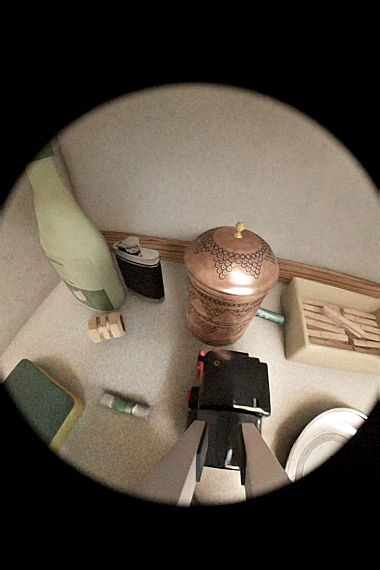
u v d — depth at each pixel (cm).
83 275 17.9
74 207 14.7
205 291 14.7
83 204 28.2
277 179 19.7
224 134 17.2
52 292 26.3
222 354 15.4
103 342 21.3
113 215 29.1
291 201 21.3
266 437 15.0
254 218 24.6
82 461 12.4
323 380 18.9
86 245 16.0
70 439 13.5
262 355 21.3
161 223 28.6
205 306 16.2
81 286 19.5
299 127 14.6
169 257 32.0
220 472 12.9
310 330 20.9
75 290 21.2
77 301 25.4
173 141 18.8
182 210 26.1
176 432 15.3
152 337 22.3
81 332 21.9
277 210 22.8
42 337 20.8
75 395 15.9
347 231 21.8
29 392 13.4
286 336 22.4
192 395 14.2
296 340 19.3
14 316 20.1
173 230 29.2
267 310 24.4
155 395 17.6
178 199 24.9
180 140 18.6
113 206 27.7
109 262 19.5
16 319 20.5
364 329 21.1
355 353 16.3
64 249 15.5
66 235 14.8
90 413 15.6
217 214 25.4
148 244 30.7
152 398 17.4
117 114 16.8
